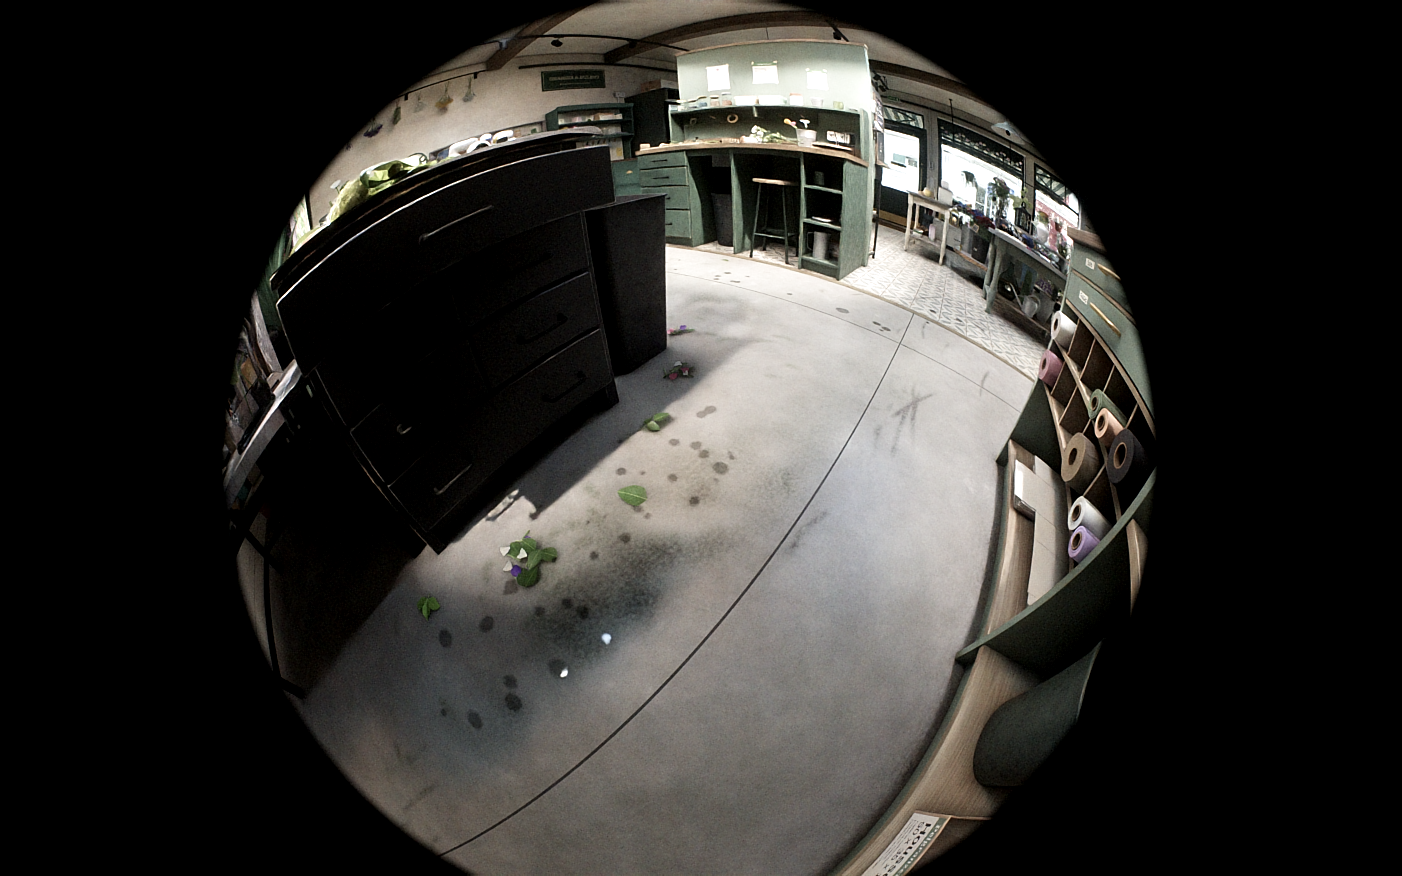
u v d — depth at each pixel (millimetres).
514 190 428
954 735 342
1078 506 285
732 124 1881
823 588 722
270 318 391
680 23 1223
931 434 1011
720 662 635
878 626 643
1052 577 456
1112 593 165
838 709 534
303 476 830
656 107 2709
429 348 568
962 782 254
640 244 983
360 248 259
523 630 681
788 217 2282
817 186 1582
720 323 1510
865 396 1144
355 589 694
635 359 1265
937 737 414
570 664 634
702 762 489
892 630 630
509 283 652
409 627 647
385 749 368
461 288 563
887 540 781
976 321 1708
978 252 2052
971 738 321
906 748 431
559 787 433
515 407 833
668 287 1845
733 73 1422
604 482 956
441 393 637
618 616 710
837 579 732
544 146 505
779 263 2128
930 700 493
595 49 1708
